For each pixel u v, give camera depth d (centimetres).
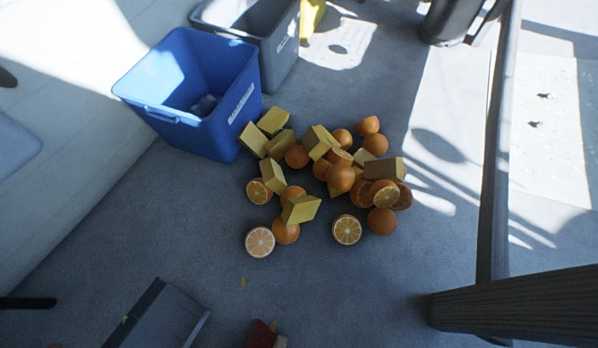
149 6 95.3
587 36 140.5
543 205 96.8
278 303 82.0
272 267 87.3
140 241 92.9
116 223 96.5
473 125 115.5
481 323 56.1
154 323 80.3
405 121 117.6
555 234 91.8
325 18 158.5
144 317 81.1
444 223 93.8
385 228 88.0
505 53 104.0
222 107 85.7
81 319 82.2
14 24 67.9
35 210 83.5
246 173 105.7
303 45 146.4
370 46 144.5
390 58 139.2
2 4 65.3
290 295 83.0
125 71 93.5
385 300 81.9
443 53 139.7
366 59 139.3
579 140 109.7
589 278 38.7
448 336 77.5
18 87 71.1
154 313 81.5
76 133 86.2
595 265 38.5
